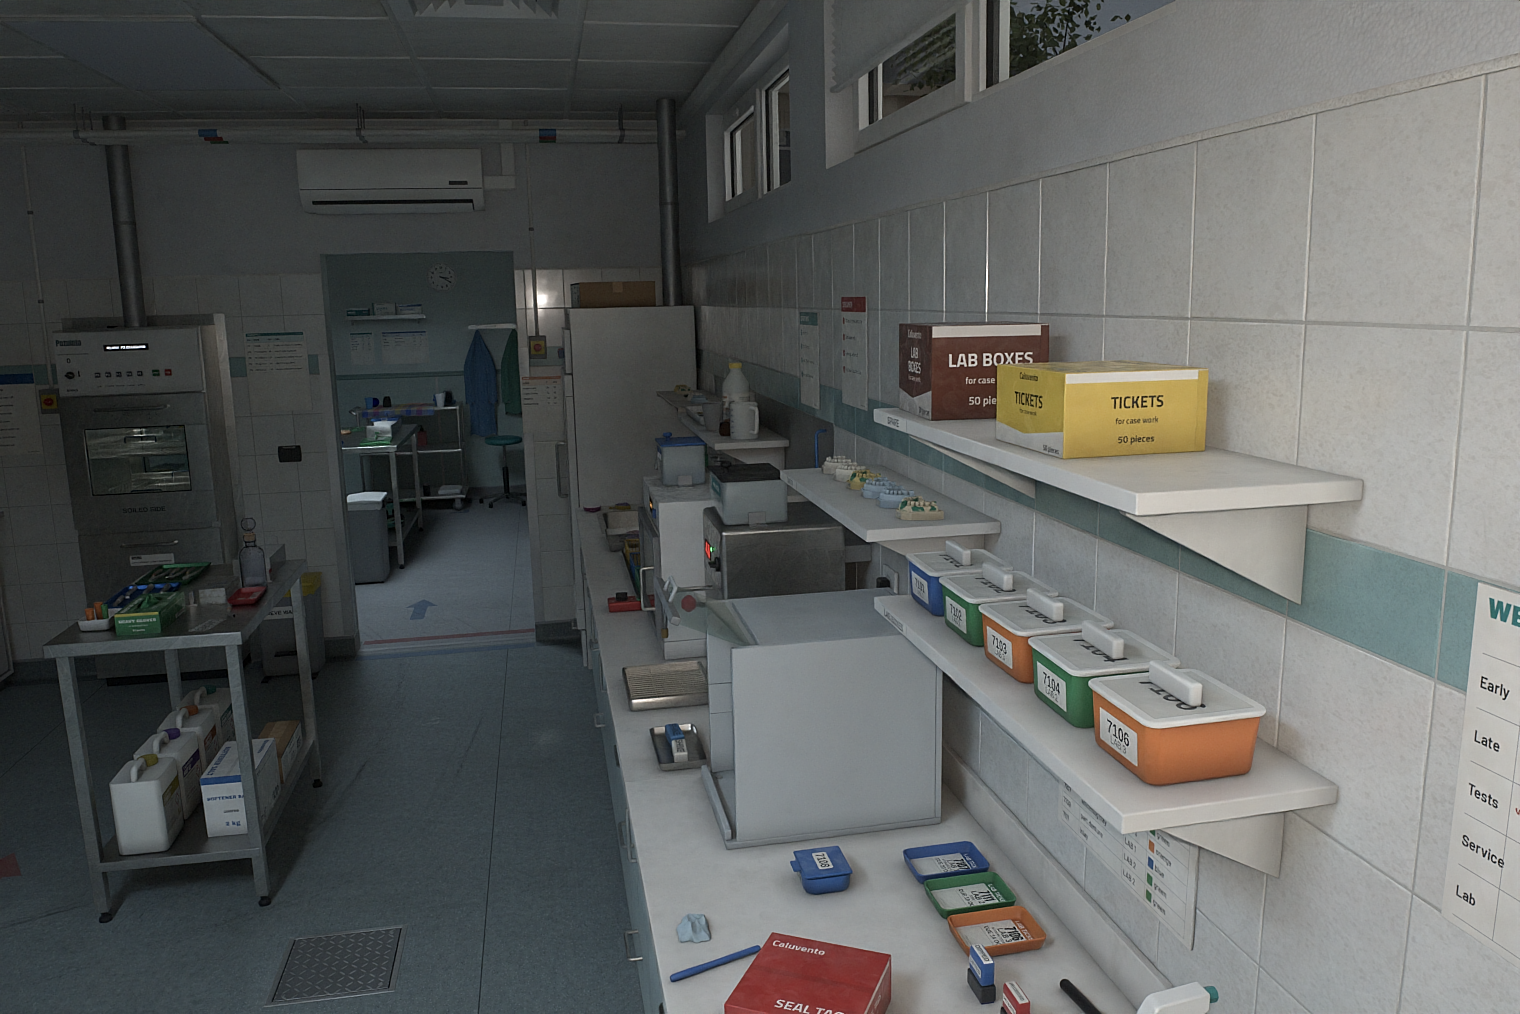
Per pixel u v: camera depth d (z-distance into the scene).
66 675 3.142
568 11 3.446
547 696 5.182
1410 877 0.965
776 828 1.897
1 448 5.297
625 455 5.227
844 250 2.659
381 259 9.939
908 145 2.165
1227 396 1.197
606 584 3.671
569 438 5.162
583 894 3.436
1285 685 1.126
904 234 2.221
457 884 3.505
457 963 3.078
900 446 2.326
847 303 2.640
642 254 5.794
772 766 1.875
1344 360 1.015
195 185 5.286
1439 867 0.931
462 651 5.873
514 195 5.608
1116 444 1.161
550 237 5.681
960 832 1.929
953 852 1.846
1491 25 0.829
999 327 1.512
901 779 1.931
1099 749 1.148
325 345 5.540
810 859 1.774
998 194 1.759
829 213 2.775
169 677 4.041
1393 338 0.953
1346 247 1.002
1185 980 1.340
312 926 3.269
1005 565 1.647
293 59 4.031
